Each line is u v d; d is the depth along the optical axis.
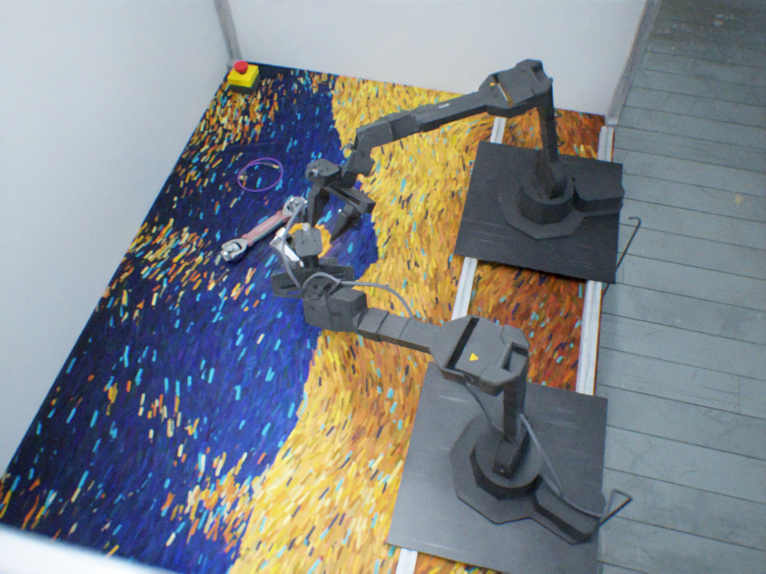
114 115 1.425
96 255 1.460
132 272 1.546
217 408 1.357
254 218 1.629
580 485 1.172
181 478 1.279
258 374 1.398
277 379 1.391
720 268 2.362
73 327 1.426
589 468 1.242
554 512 1.147
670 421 2.052
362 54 1.833
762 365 2.151
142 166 1.576
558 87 1.768
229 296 1.506
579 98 1.782
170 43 1.591
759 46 3.036
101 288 1.504
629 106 2.829
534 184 1.522
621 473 1.965
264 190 1.678
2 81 1.094
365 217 1.626
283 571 1.184
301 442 1.315
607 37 1.606
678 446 2.008
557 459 1.252
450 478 1.236
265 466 1.289
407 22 1.709
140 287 1.523
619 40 1.605
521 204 1.546
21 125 1.157
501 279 1.520
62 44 1.220
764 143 2.697
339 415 1.345
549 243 1.530
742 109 2.808
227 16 1.797
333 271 1.164
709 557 1.832
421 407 1.314
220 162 1.734
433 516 1.198
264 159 1.737
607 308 2.278
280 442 1.316
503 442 1.079
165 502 1.254
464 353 0.902
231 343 1.439
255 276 1.535
